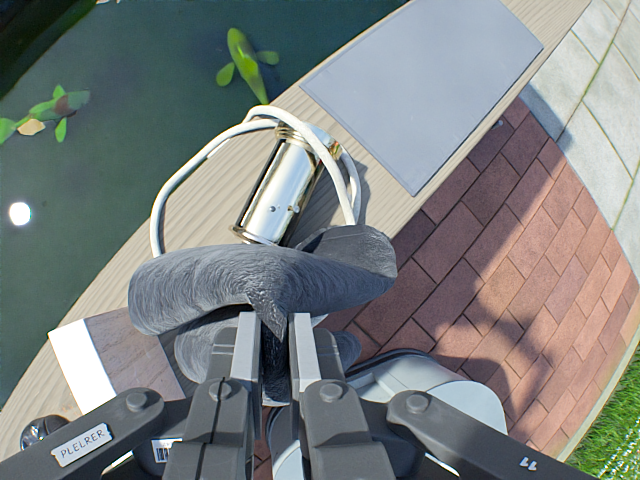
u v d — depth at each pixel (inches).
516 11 15.83
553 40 16.11
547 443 38.57
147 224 12.52
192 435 2.54
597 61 44.55
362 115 13.74
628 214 42.88
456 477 2.99
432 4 14.72
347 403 3.08
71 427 2.29
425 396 3.17
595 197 41.67
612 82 44.80
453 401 24.39
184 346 7.30
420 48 14.38
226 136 13.06
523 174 40.10
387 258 12.22
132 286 7.26
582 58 43.79
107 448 2.20
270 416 32.89
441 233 37.55
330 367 3.90
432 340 36.78
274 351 4.33
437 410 2.98
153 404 2.80
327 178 13.57
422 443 2.72
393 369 31.08
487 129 14.79
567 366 39.38
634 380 41.72
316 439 2.65
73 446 2.09
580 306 40.15
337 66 13.74
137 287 7.05
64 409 11.40
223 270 5.29
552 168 40.60
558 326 39.47
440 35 14.60
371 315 35.93
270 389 4.67
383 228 13.75
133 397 2.76
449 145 14.20
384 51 14.10
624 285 41.92
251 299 4.61
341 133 13.76
